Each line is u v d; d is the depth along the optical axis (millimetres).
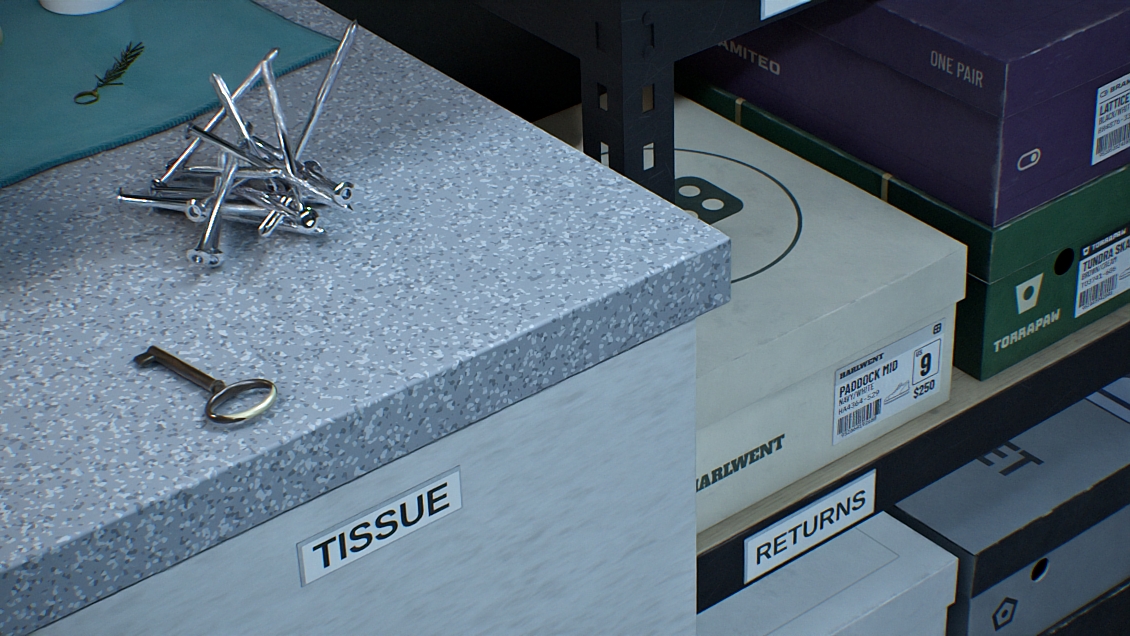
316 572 1128
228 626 1109
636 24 1351
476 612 1216
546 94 1911
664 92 1389
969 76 1643
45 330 1129
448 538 1180
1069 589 1961
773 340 1575
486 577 1210
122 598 1060
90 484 1026
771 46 1807
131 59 1356
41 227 1209
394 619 1179
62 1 1406
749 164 1772
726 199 1730
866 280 1633
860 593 1806
